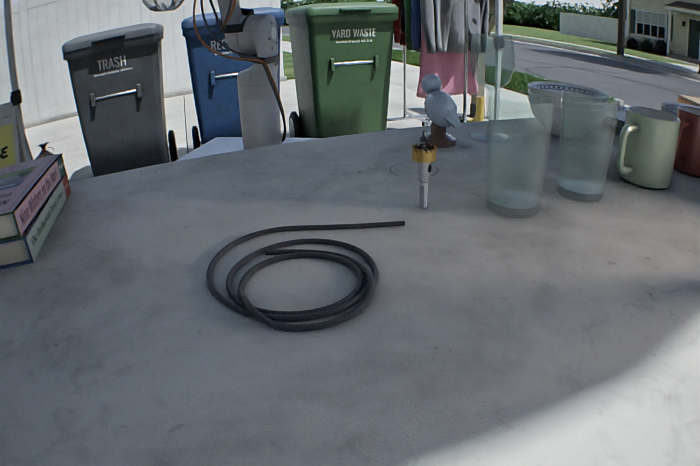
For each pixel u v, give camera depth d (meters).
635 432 0.213
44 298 0.347
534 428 0.229
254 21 0.931
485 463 0.211
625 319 0.307
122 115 2.428
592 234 0.432
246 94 0.998
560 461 0.206
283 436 0.233
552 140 0.740
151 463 0.210
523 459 0.211
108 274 0.386
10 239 0.386
